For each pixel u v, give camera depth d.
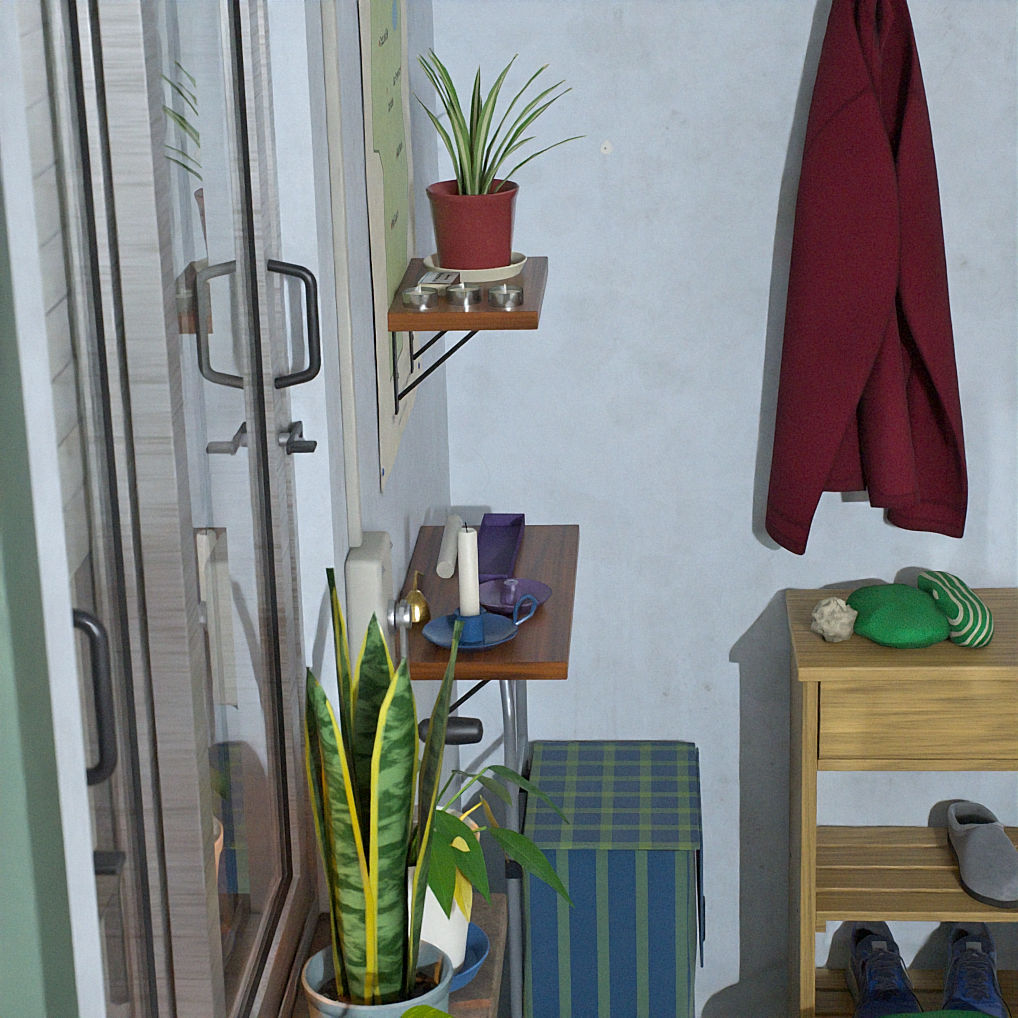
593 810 3.140
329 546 2.100
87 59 1.510
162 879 1.695
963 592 3.108
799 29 3.072
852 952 3.365
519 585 2.585
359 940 1.813
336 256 2.115
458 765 3.383
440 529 2.844
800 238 3.057
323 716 1.752
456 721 2.247
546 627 2.526
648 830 3.080
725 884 3.445
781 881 3.439
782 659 3.335
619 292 3.190
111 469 1.590
